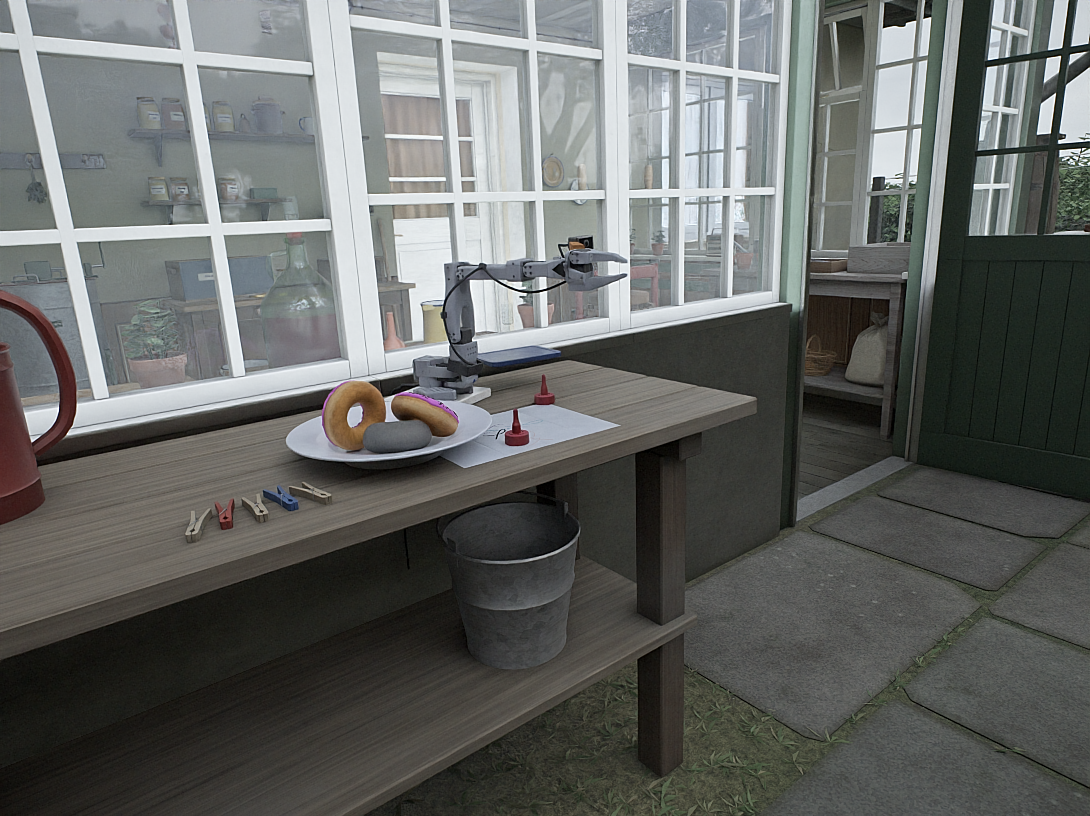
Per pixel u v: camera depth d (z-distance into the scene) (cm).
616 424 116.8
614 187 181.2
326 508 87.3
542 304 174.4
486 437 112.9
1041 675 172.7
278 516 85.6
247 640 138.1
